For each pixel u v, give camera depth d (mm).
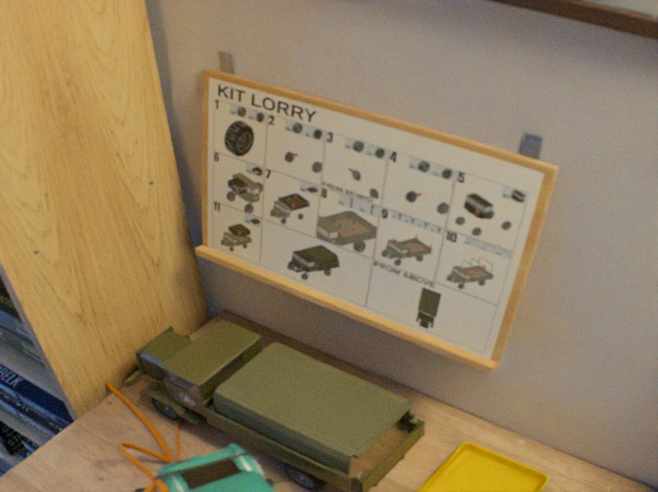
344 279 1094
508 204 898
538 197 873
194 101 1112
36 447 1835
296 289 1135
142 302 1294
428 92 883
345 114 957
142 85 1075
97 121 1043
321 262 1101
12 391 1556
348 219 1037
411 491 1135
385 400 1070
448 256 980
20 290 1073
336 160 999
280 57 968
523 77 803
